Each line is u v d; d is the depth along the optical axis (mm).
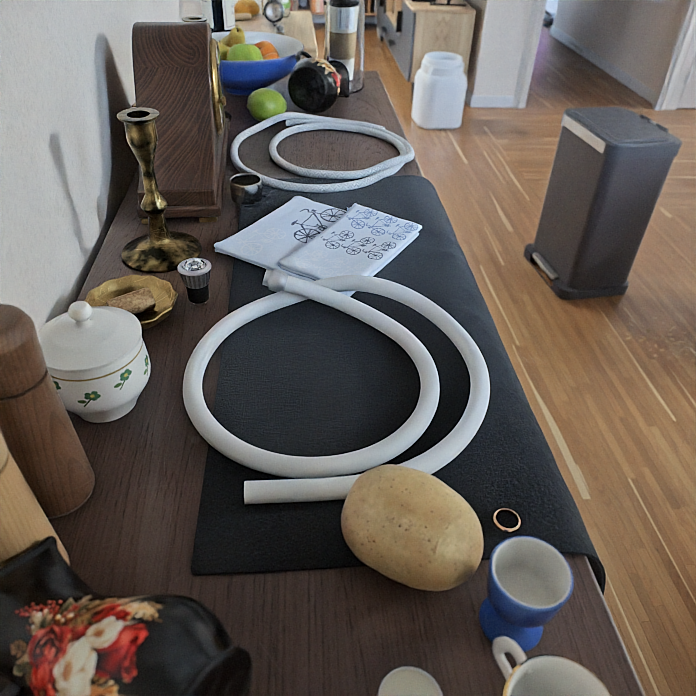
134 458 503
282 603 410
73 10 723
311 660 381
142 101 808
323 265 712
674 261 2477
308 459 482
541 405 1794
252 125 1119
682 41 3772
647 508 1518
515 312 2159
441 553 382
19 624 326
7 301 541
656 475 1601
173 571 425
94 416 516
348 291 680
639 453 1659
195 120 820
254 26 1622
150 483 484
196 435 525
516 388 580
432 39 3718
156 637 294
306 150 1033
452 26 3680
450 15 3641
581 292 2214
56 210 660
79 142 736
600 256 2140
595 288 2224
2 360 365
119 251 758
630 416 1770
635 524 1479
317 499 464
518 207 2813
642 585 1354
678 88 3964
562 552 441
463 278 724
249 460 484
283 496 460
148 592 413
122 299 631
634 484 1575
